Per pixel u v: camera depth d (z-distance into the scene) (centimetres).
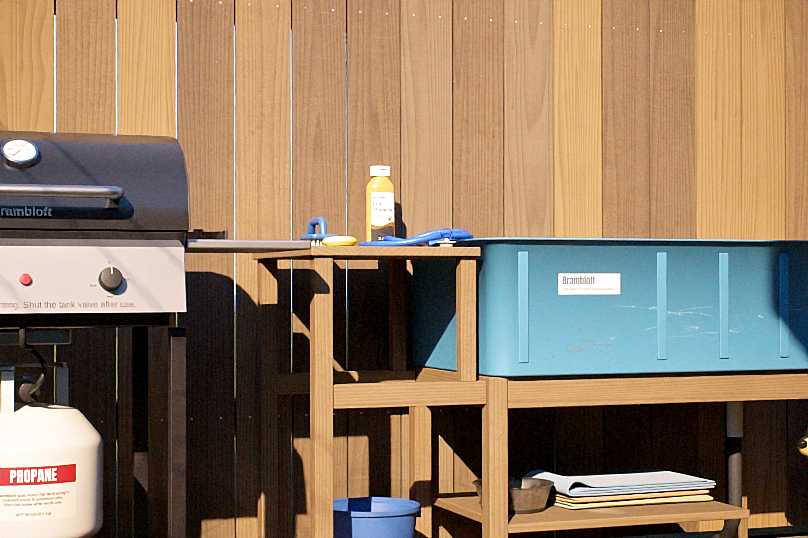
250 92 360.1
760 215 409.2
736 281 339.1
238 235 358.7
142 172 281.5
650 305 331.5
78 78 346.1
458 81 378.8
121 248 272.3
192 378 354.5
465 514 343.9
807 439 368.1
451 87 378.1
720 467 404.0
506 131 383.2
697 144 402.6
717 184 404.6
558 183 388.2
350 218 368.5
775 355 342.5
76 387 345.2
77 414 291.0
